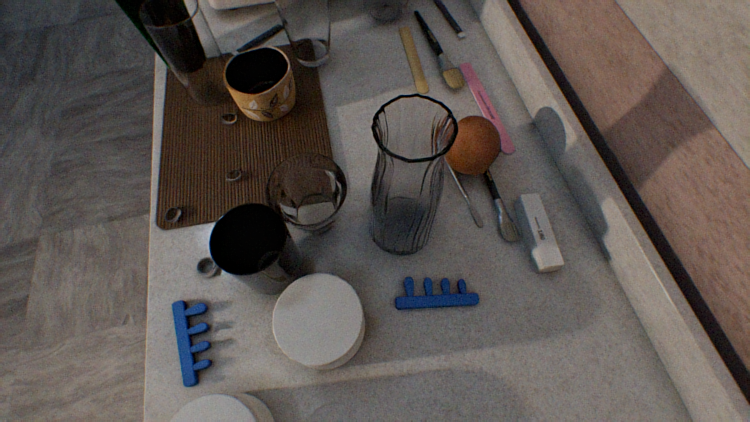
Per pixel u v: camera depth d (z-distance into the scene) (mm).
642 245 402
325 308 376
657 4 363
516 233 466
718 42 317
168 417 392
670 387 395
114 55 1872
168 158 529
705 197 355
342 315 372
